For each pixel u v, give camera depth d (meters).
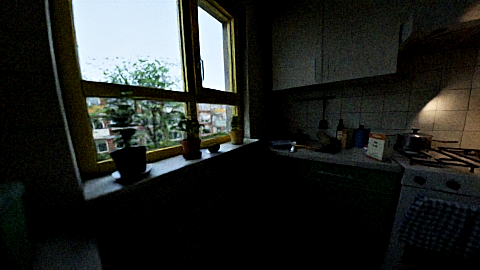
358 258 0.869
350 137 1.239
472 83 0.768
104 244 0.462
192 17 0.758
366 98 1.125
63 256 0.267
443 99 0.859
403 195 0.678
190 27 0.770
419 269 0.666
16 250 0.211
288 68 1.203
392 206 0.753
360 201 0.822
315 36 1.035
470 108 0.789
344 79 0.971
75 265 0.250
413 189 0.651
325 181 0.933
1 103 0.275
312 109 1.403
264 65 1.411
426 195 0.623
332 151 0.958
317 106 1.370
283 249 1.131
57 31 0.388
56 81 0.353
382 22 0.796
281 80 1.259
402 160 0.770
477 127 0.781
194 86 0.839
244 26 1.113
